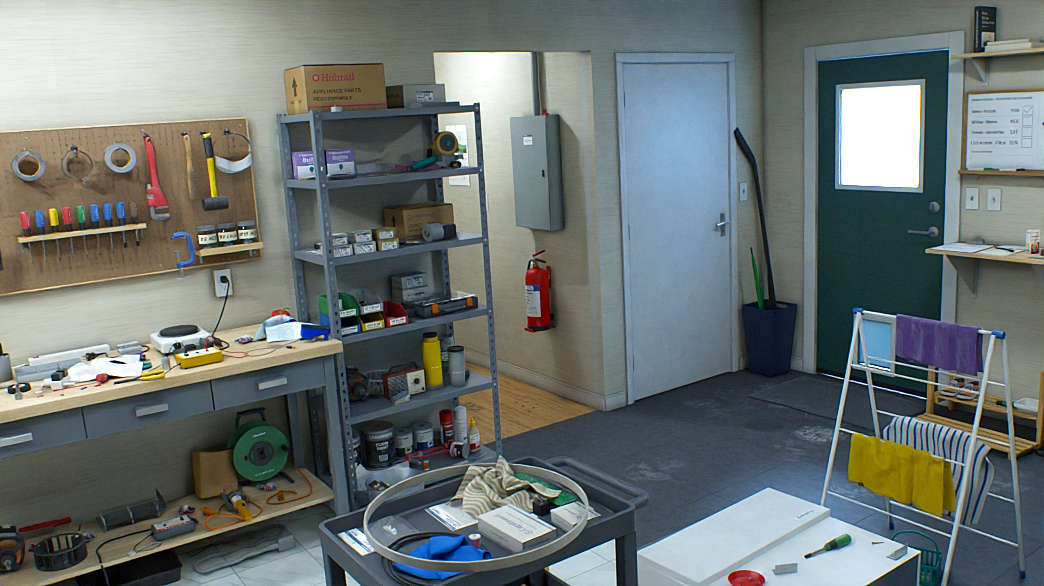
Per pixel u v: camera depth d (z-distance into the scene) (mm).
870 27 4932
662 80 5119
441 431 4317
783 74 5482
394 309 3941
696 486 4069
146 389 3052
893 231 5025
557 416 5142
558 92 5076
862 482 3119
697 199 5412
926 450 3167
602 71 4848
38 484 3446
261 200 3834
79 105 3362
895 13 4791
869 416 4814
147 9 3460
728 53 5388
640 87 5027
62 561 3152
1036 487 3810
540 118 5083
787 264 5696
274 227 3884
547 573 2386
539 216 5246
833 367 5523
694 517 3758
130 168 3396
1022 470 3995
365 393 3832
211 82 3644
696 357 5589
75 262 3403
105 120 3424
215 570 3521
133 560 3565
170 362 3293
